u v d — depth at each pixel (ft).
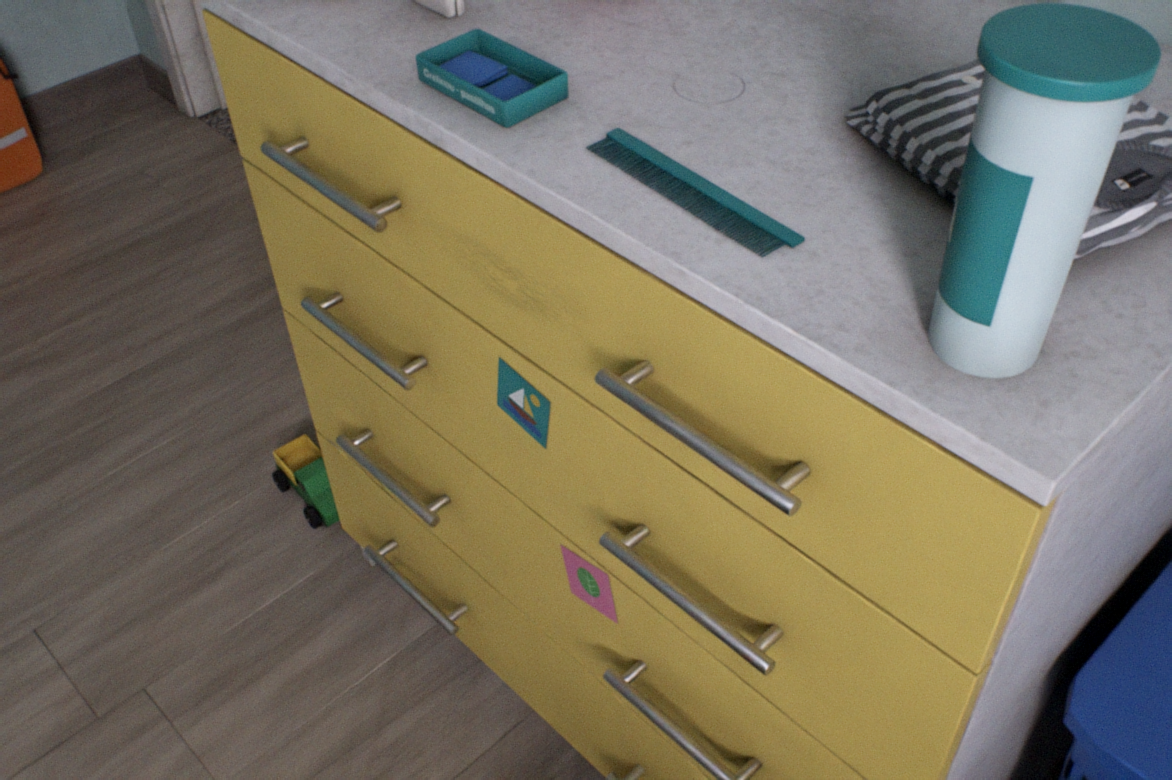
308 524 5.168
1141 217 2.160
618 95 2.658
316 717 4.458
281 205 3.490
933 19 2.893
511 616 3.827
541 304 2.640
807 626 2.498
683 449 2.505
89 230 6.869
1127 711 2.575
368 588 4.900
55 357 6.039
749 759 3.044
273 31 2.943
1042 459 1.803
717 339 2.213
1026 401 1.897
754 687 2.819
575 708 3.822
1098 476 1.982
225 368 5.942
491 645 4.131
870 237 2.236
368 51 2.846
